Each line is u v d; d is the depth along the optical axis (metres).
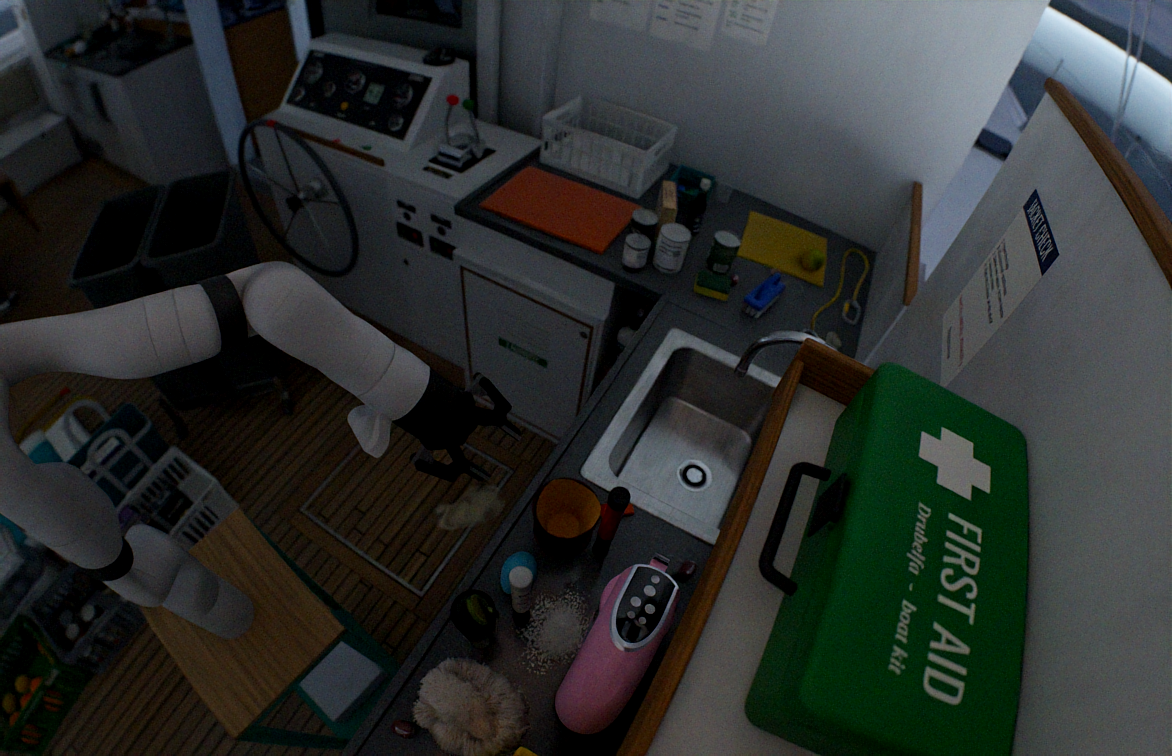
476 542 1.865
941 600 0.324
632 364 1.254
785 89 1.510
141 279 1.379
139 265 1.330
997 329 0.601
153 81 2.345
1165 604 0.208
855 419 0.464
